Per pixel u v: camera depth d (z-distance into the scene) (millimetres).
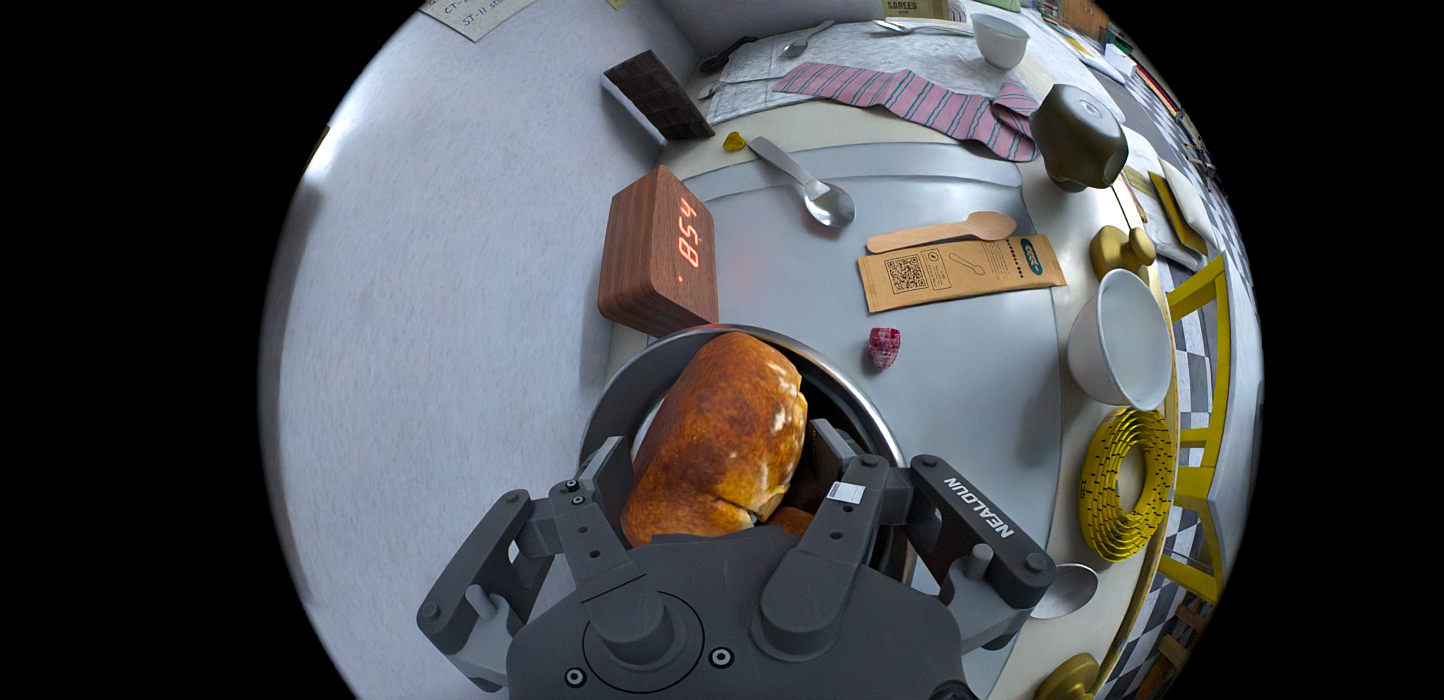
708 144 253
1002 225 146
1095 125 51
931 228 165
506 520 62
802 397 130
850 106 201
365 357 66
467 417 136
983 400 148
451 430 125
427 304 104
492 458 153
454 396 128
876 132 190
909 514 85
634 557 58
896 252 174
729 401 104
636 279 154
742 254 217
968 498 66
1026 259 138
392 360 85
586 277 224
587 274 224
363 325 63
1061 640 93
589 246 221
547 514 74
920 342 166
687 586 51
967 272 155
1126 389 89
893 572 119
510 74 95
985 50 124
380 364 77
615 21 151
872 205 185
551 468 199
